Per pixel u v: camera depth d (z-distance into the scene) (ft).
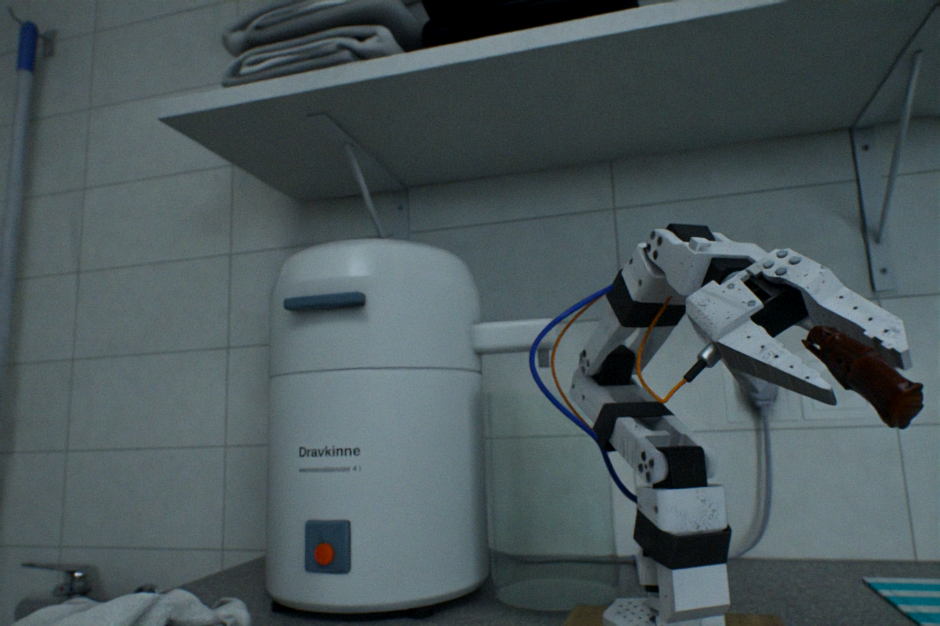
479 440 2.178
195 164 3.517
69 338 3.568
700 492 1.438
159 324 3.421
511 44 2.024
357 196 3.219
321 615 1.963
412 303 2.029
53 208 3.742
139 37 3.763
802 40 2.011
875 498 2.433
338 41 2.489
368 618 1.914
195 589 2.349
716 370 2.650
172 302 3.421
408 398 1.972
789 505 2.506
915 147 2.577
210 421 3.250
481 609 1.963
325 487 1.914
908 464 2.421
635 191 2.851
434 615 1.920
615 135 2.638
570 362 2.814
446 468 2.003
